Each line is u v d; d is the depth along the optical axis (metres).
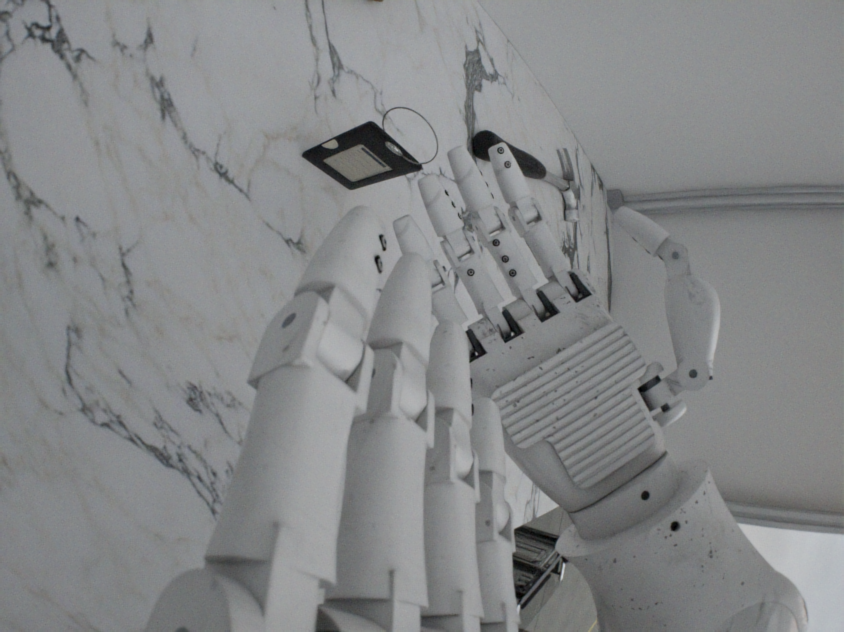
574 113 0.679
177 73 0.205
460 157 0.185
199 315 0.233
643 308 0.892
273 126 0.264
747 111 0.514
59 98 0.152
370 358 0.064
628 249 0.943
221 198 0.240
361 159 0.276
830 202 0.590
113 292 0.191
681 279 0.152
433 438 0.073
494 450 0.098
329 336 0.058
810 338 0.617
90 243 0.179
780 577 0.098
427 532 0.067
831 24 0.273
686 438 0.762
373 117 0.338
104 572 0.174
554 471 0.156
